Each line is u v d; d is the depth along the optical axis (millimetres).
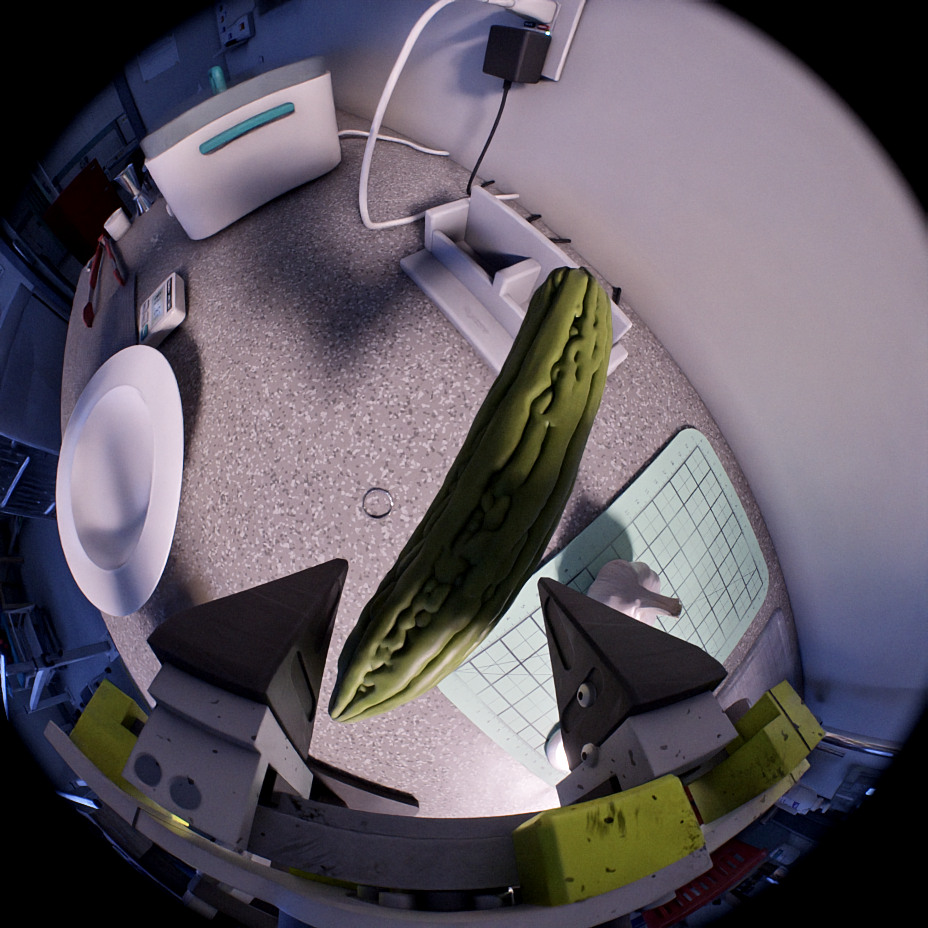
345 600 195
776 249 109
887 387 68
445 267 237
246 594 59
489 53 106
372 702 71
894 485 77
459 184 281
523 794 171
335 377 223
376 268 245
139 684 145
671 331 244
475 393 231
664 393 250
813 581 189
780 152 51
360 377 224
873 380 80
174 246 236
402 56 85
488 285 207
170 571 179
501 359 225
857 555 125
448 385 230
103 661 710
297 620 55
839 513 144
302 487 206
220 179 175
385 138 285
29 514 441
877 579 97
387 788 163
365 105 289
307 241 246
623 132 134
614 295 266
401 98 241
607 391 243
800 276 104
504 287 196
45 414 387
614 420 239
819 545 175
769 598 226
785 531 217
